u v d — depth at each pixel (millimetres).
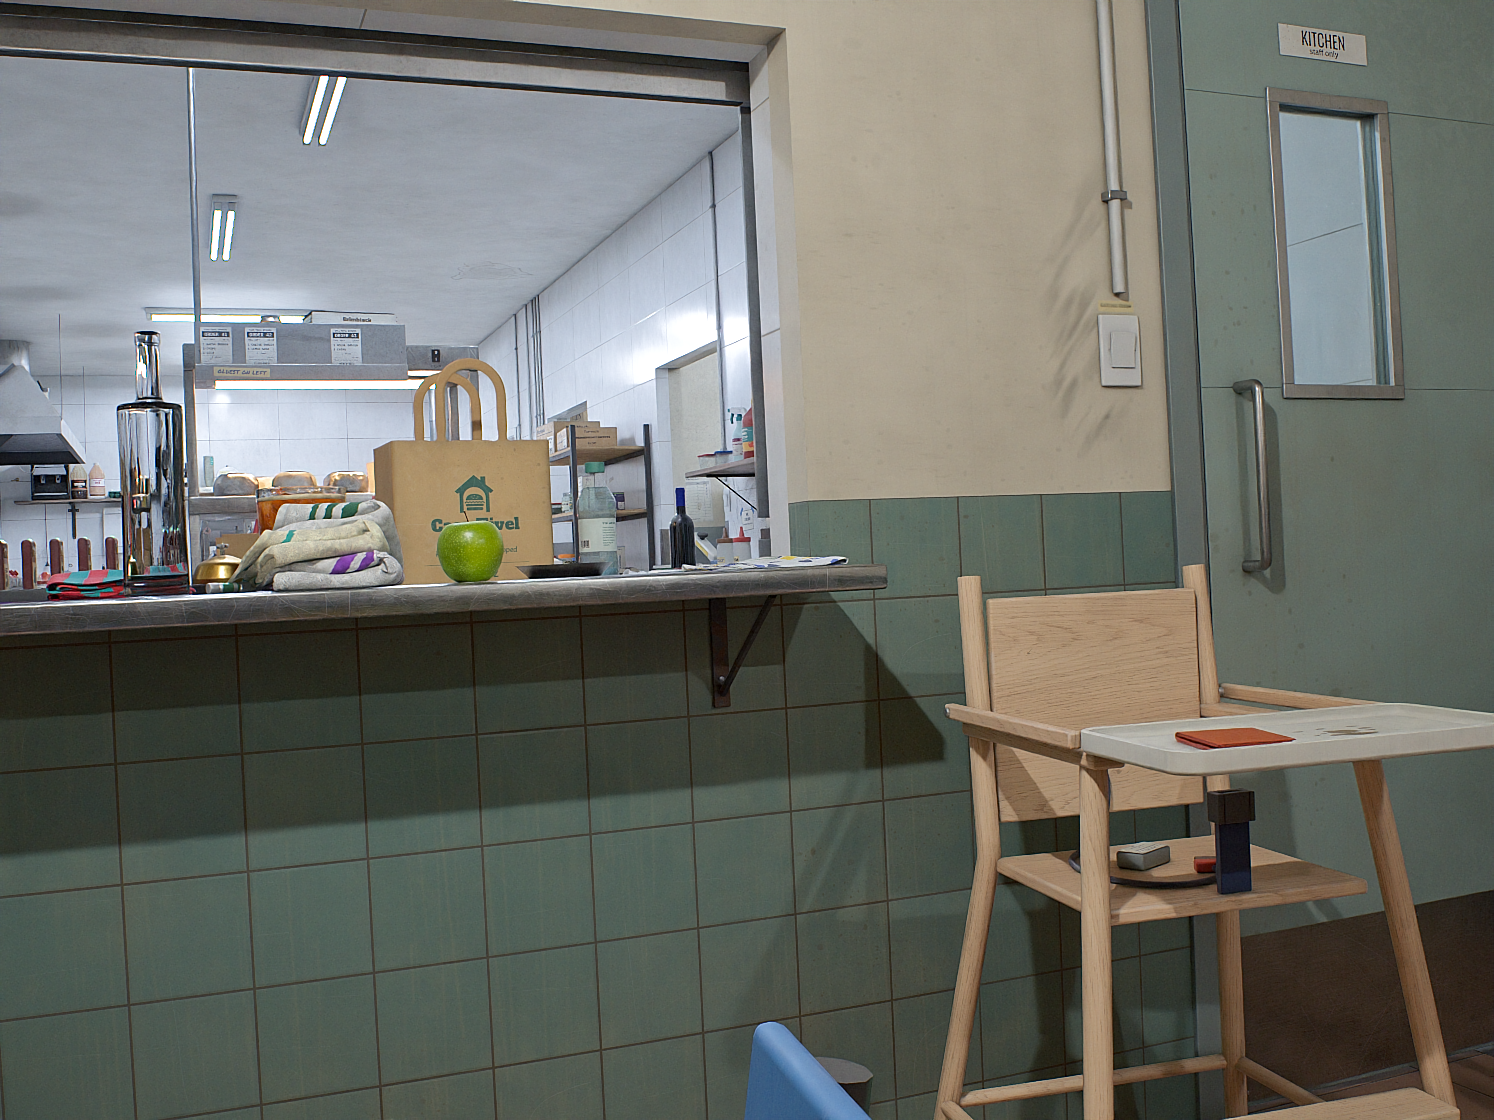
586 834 1964
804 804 2084
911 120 2175
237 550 3606
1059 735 1581
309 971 1825
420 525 2158
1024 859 1869
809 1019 2079
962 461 2193
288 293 9952
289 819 1821
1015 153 2242
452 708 1901
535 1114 1928
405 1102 1865
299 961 1821
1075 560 2264
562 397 9947
